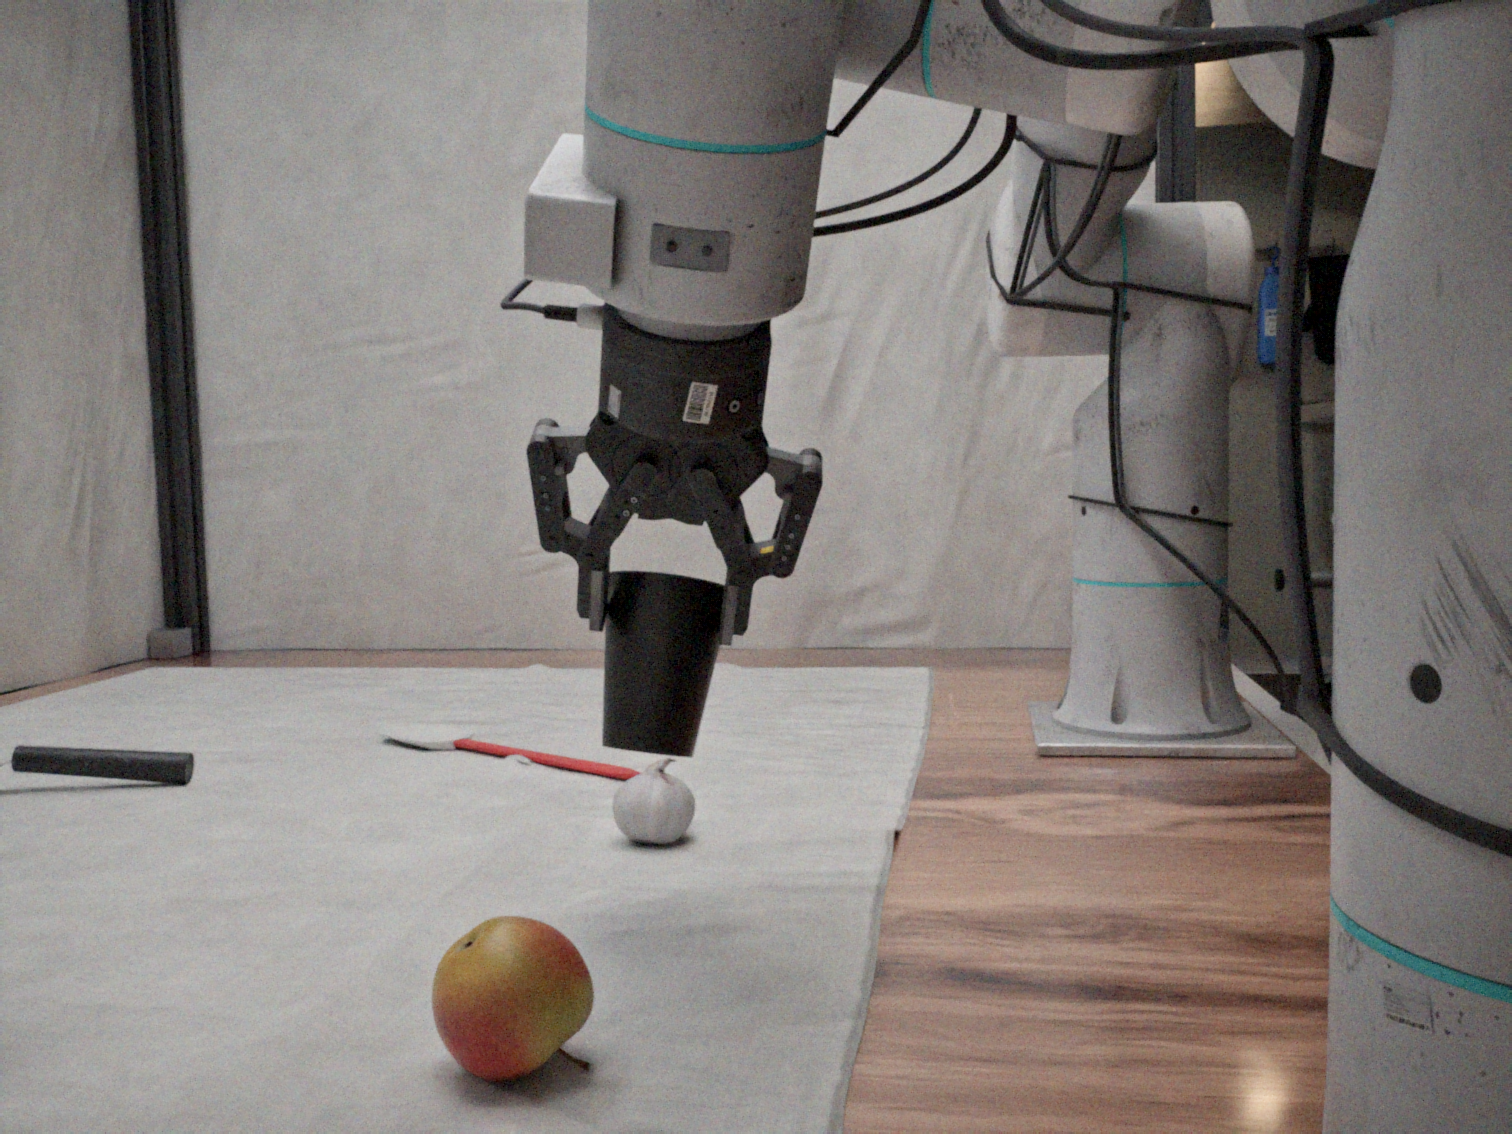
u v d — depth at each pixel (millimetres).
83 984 638
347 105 1769
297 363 1815
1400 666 284
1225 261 1067
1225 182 4918
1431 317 272
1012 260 1078
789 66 512
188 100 1801
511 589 1789
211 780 1063
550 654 1730
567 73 1721
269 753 1160
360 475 1802
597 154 541
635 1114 502
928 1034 567
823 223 1686
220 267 1807
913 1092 516
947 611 1695
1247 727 1113
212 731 1265
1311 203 332
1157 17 521
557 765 1071
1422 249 272
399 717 1313
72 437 1636
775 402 1707
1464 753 270
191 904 759
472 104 1740
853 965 644
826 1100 509
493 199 1748
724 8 492
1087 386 1652
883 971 638
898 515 1698
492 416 1774
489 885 766
